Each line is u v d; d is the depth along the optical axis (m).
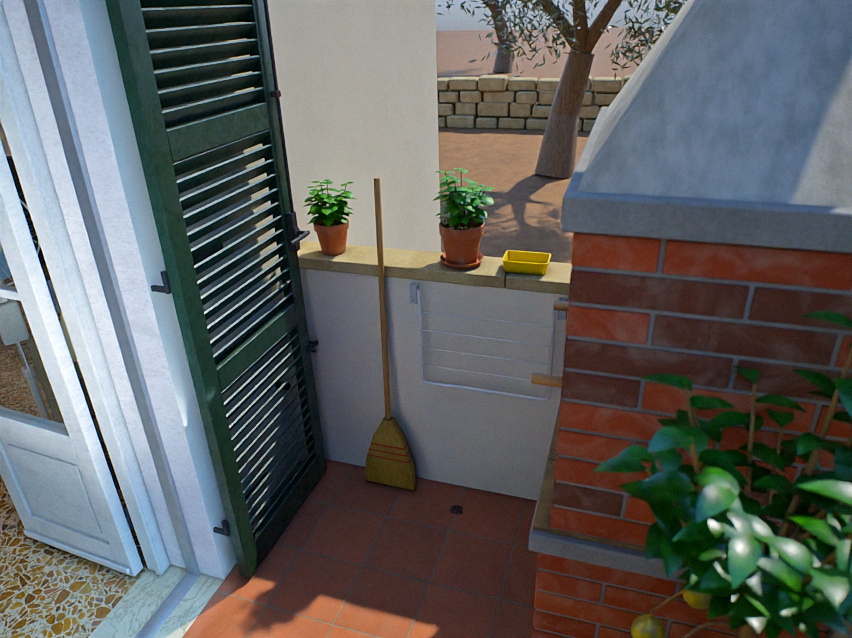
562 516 1.275
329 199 2.229
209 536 2.095
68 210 1.640
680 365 1.047
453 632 1.969
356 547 2.298
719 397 1.052
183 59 1.589
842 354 0.955
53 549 2.325
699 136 0.953
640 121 0.982
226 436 1.935
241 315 2.111
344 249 2.329
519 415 2.326
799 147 0.910
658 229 0.948
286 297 2.191
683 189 0.948
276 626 2.009
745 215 0.899
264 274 2.061
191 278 1.693
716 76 0.960
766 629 0.827
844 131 0.896
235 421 1.979
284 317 2.190
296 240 2.068
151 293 1.686
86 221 1.611
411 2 3.285
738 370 1.008
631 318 1.039
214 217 1.911
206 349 1.791
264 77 1.903
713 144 0.945
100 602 2.107
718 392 1.049
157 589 2.151
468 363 2.295
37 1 1.367
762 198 0.914
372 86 2.930
